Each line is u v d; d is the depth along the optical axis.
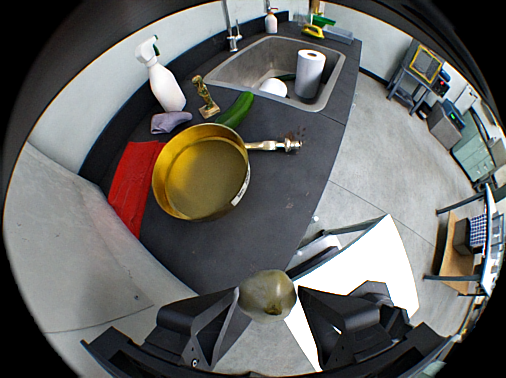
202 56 0.494
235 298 0.109
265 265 0.273
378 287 0.334
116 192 0.342
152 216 0.320
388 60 1.278
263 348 0.836
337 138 0.350
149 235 0.306
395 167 1.237
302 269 0.768
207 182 0.327
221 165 0.337
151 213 0.323
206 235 0.299
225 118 0.329
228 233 0.298
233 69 0.559
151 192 0.340
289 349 0.814
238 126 0.380
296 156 0.340
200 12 0.327
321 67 0.530
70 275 0.068
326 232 0.986
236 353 0.825
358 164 1.278
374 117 1.460
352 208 1.158
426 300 0.700
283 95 0.610
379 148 1.319
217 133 0.345
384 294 0.320
